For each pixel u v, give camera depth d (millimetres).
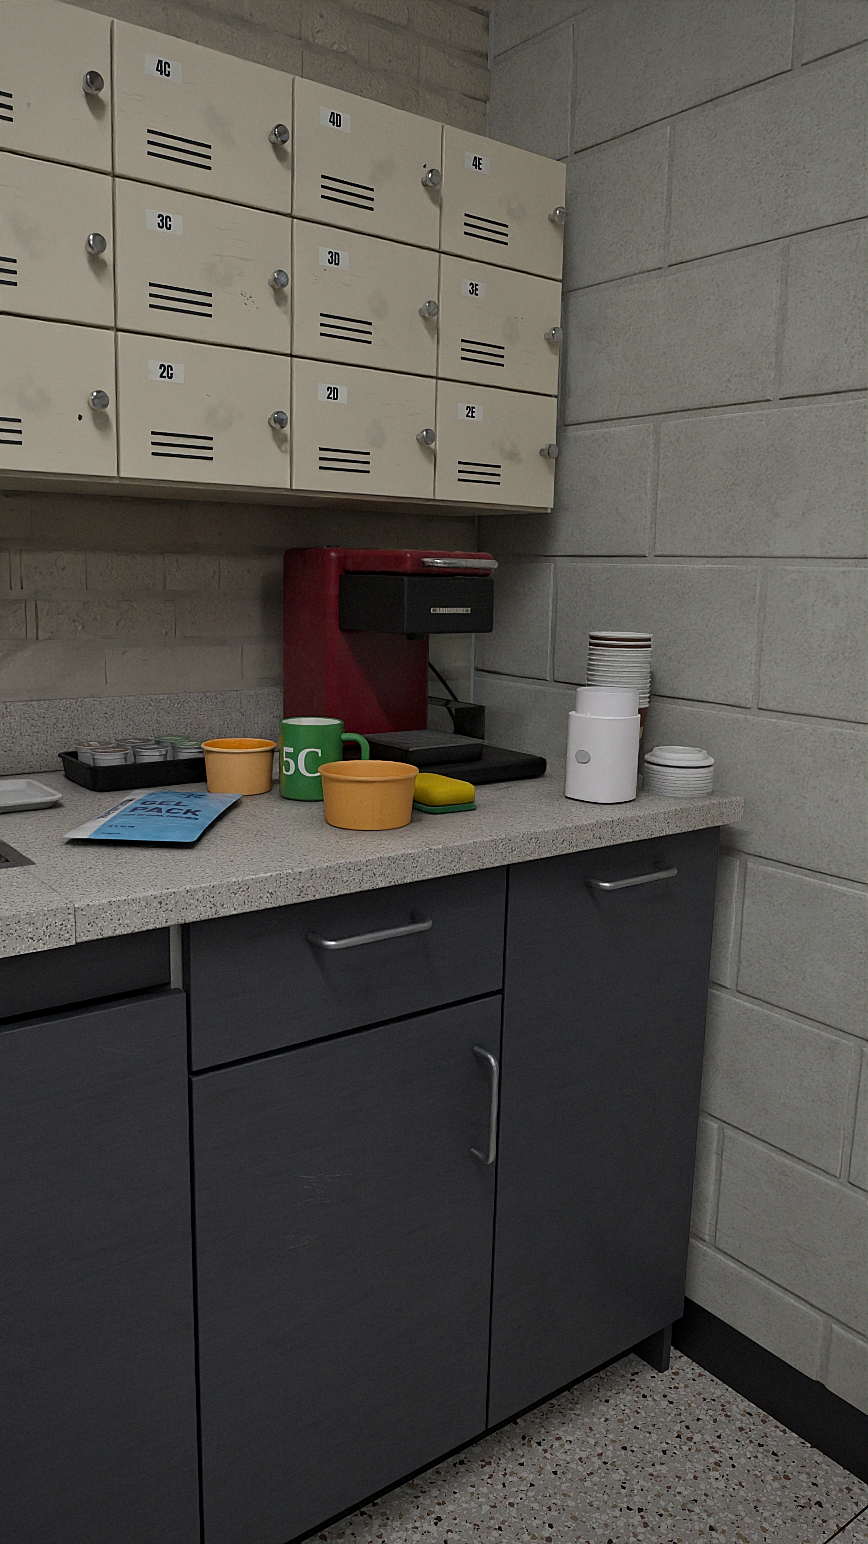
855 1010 1422
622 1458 1505
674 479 1581
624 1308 1553
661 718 1640
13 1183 976
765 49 1394
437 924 1229
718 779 1566
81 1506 1068
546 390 1660
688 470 1560
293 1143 1156
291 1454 1221
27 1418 1019
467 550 1933
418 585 1415
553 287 1637
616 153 1608
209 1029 1074
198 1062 1072
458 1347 1358
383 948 1188
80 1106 1004
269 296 1367
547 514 1793
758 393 1454
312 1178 1179
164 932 1050
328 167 1387
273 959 1106
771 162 1405
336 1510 1277
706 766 1477
